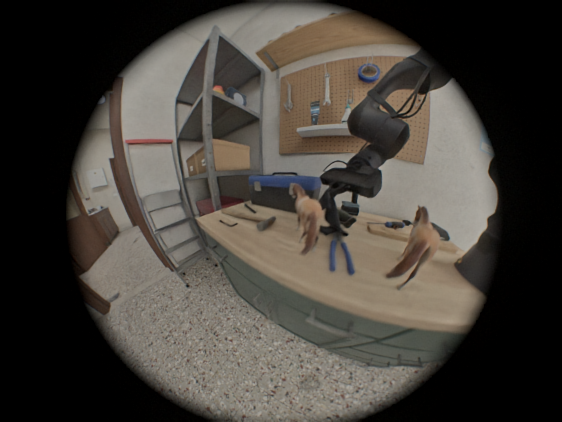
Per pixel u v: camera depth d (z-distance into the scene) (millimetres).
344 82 291
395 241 254
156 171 592
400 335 94
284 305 275
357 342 177
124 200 1264
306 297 191
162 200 621
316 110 396
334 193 248
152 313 385
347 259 197
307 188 395
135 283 519
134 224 1571
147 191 560
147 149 462
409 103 190
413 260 89
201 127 599
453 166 175
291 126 539
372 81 219
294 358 366
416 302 84
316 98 398
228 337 450
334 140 463
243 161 669
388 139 156
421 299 84
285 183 437
